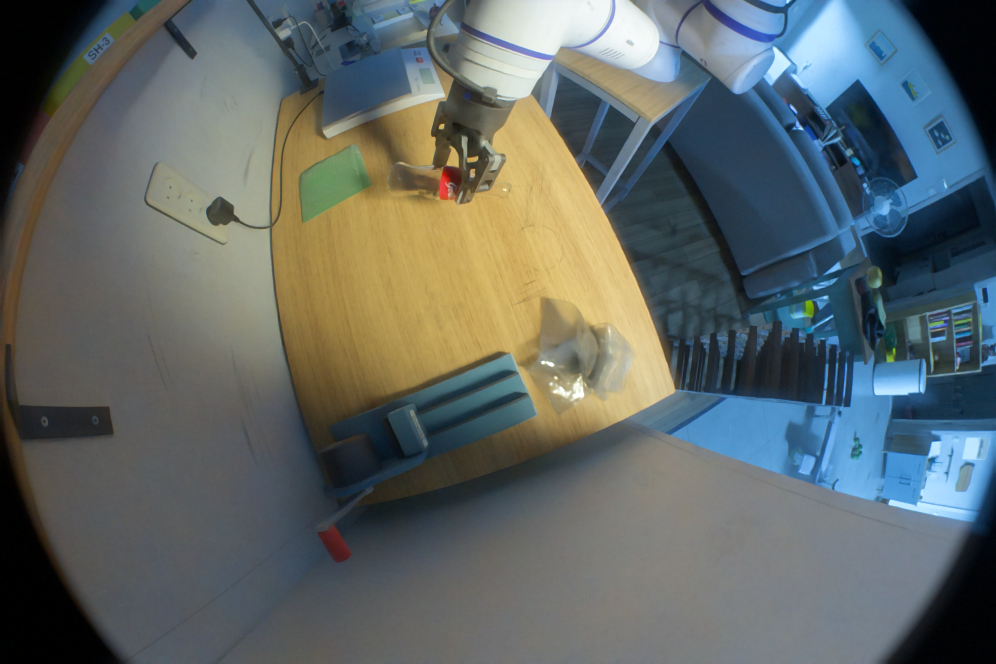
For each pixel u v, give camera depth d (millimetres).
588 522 251
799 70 1224
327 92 442
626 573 158
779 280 977
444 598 185
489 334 418
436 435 379
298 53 607
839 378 607
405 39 656
